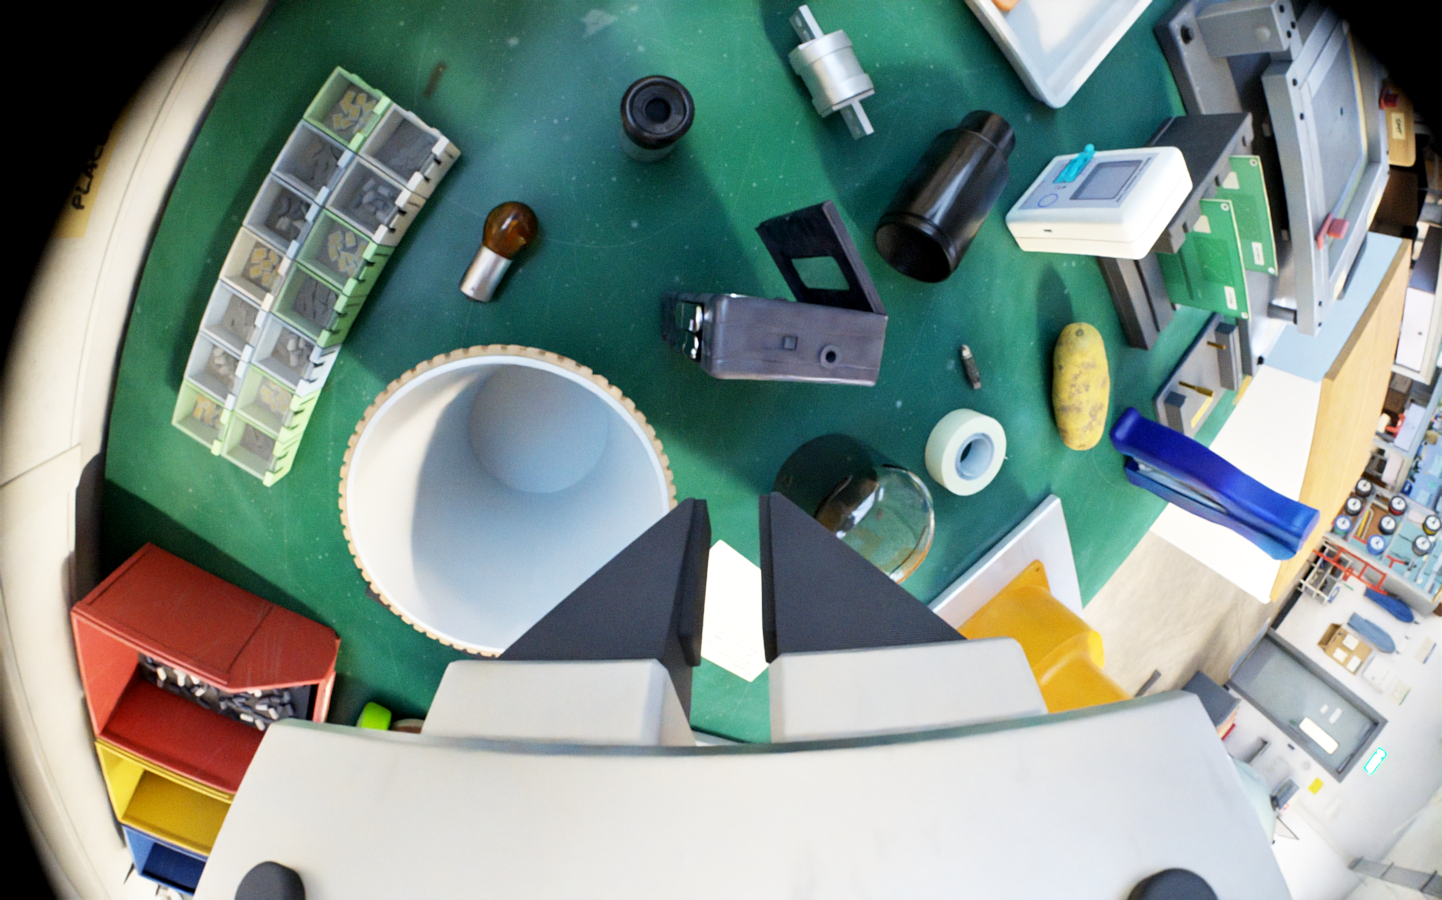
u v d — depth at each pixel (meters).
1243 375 0.402
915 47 0.168
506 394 0.202
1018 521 0.374
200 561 0.172
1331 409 0.528
